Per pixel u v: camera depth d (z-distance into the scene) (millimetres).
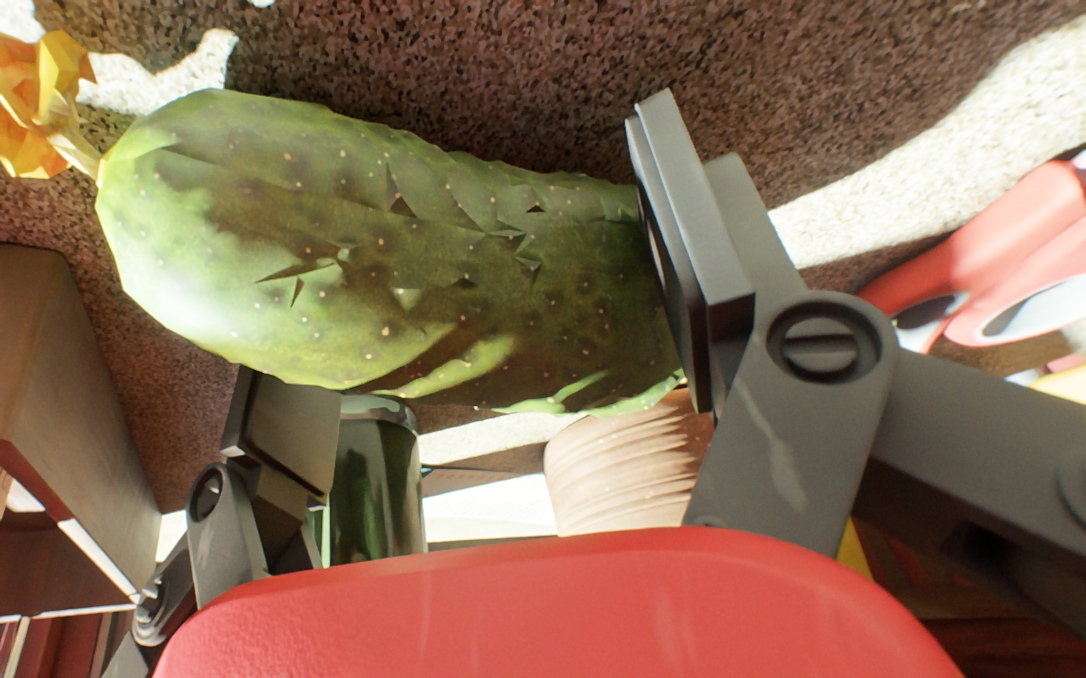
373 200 84
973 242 154
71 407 143
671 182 73
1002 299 172
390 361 91
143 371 180
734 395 58
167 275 79
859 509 63
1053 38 113
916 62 112
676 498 215
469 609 55
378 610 61
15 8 86
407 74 100
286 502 107
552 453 269
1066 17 109
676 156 75
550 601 51
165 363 178
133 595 265
